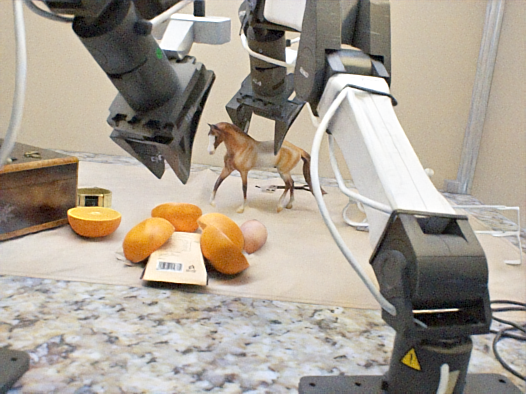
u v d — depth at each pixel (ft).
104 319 1.947
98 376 1.617
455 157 4.705
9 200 2.470
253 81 3.112
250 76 3.353
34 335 1.787
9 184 2.453
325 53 2.075
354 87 1.952
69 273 2.270
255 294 2.289
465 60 4.533
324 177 4.674
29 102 4.440
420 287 1.500
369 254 2.926
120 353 1.750
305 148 4.628
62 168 2.693
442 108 4.609
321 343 1.963
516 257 3.155
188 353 1.800
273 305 2.216
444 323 1.591
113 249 2.580
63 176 2.708
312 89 2.074
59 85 4.423
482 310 1.589
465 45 4.506
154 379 1.638
